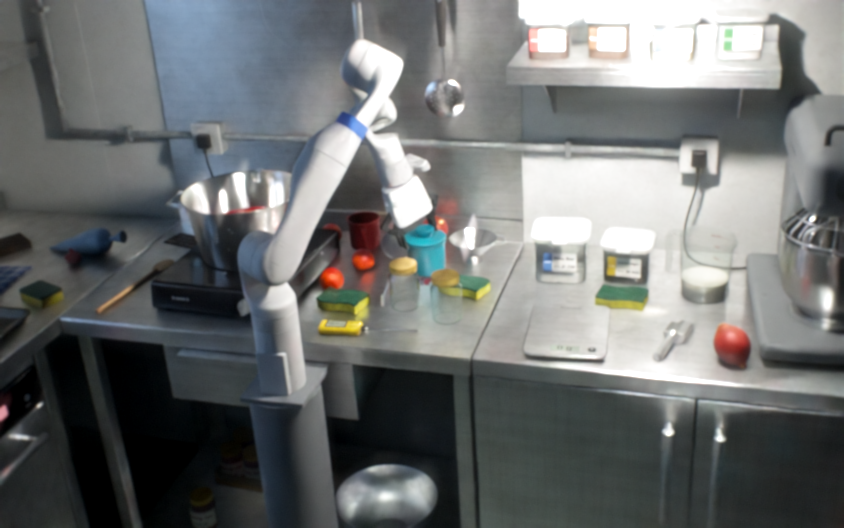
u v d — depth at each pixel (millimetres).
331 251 2467
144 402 3184
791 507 1946
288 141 2597
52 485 2363
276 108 2590
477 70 2384
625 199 2415
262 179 2474
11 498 2222
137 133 2728
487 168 2484
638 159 2363
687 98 2268
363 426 2958
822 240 1837
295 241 1861
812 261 1865
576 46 2236
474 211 2545
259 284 1926
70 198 2924
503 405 2047
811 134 1853
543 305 2173
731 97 2238
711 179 2331
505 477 2124
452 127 2465
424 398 2847
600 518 2095
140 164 2798
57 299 2383
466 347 2063
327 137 1867
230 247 2266
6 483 2203
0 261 2640
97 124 2782
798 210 1912
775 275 2161
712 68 1990
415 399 2858
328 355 2127
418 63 2421
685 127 2297
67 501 2424
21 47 2648
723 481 1967
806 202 1800
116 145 2795
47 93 2790
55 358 3220
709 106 2261
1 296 2440
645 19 2222
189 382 2287
